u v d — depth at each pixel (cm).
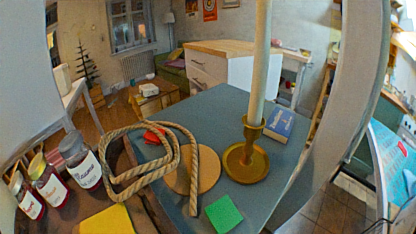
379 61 12.5
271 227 67.9
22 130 19.9
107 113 211.9
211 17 234.8
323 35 109.3
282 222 58.4
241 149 26.2
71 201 13.8
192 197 17.7
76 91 66.1
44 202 9.7
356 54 17.3
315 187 38.1
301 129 30.2
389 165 16.9
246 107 39.9
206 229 15.1
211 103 42.6
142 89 143.0
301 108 169.2
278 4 137.0
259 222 15.1
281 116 31.9
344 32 19.0
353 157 78.6
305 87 155.7
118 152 25.8
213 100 44.1
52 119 36.7
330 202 72.0
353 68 19.3
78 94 74.2
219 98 45.1
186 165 23.6
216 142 29.0
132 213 14.9
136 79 332.4
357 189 66.5
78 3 146.1
